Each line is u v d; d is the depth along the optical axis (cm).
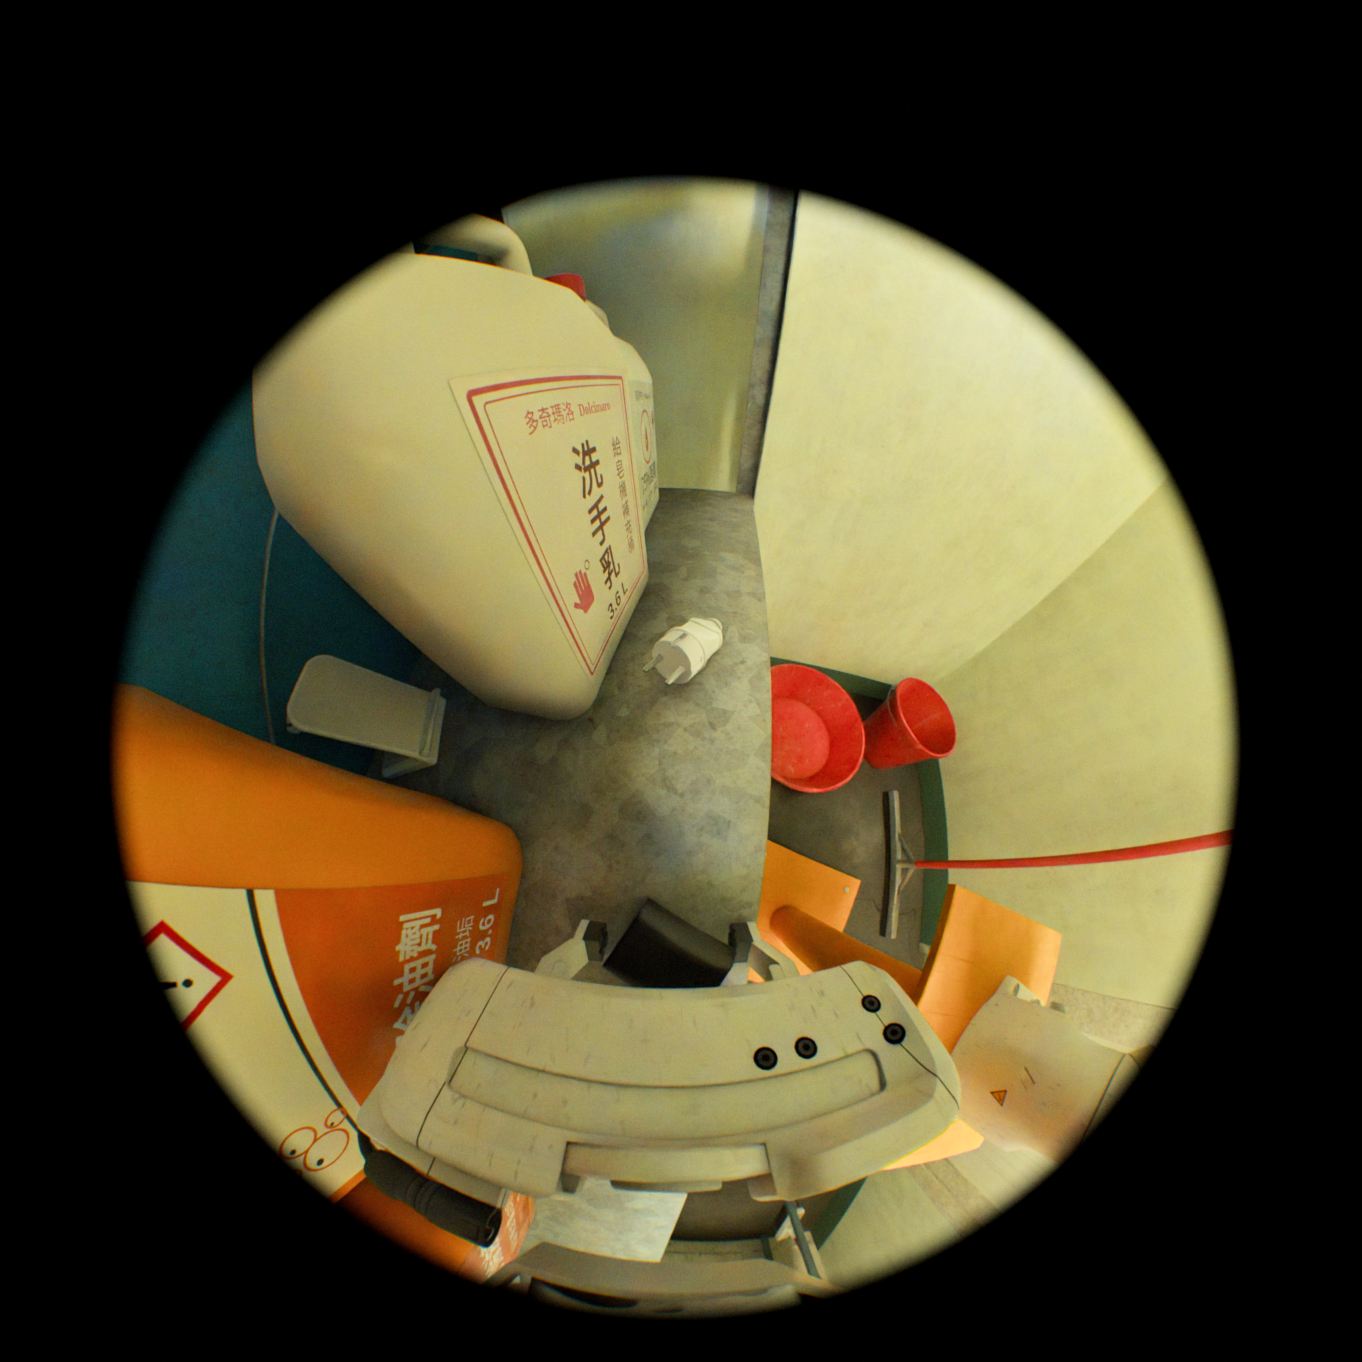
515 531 6.6
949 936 13.2
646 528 28.9
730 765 16.9
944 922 14.1
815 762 86.6
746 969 12.3
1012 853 36.8
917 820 77.1
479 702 19.3
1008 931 11.9
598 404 6.5
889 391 13.2
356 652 14.6
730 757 17.1
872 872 72.0
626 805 16.1
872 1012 5.4
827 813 80.4
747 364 16.6
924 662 68.7
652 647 20.6
